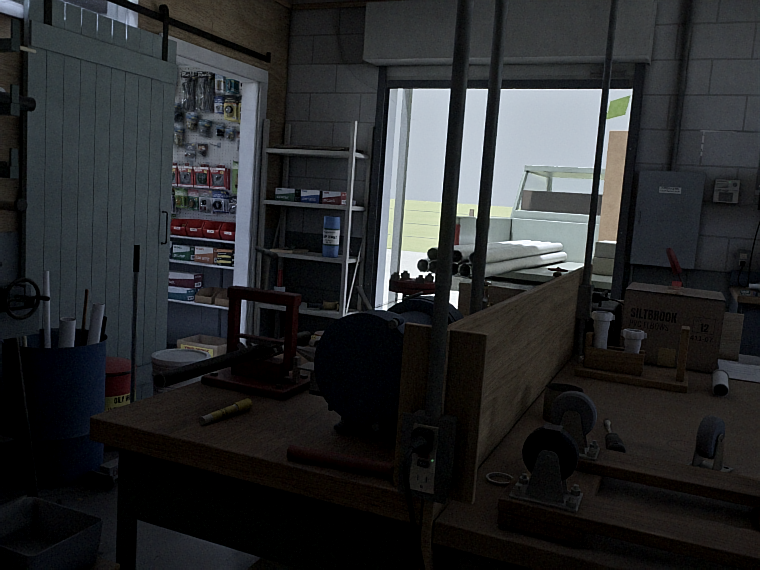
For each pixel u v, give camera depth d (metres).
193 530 1.186
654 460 1.155
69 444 2.938
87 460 3.016
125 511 1.243
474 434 0.954
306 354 1.646
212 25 4.302
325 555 1.087
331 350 1.153
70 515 1.229
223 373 1.496
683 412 1.623
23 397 2.615
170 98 3.944
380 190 4.914
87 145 3.440
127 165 3.699
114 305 3.722
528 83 4.366
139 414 1.247
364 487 1.016
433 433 0.919
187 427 1.197
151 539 2.559
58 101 3.256
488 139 1.147
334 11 4.952
